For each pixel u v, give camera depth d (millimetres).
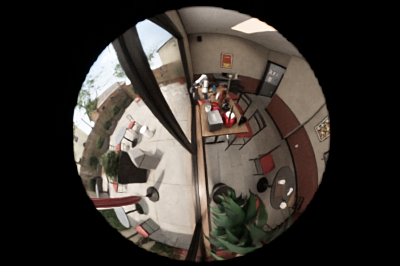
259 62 1390
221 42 1037
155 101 293
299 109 695
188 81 1434
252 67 1727
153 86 220
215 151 1728
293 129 1054
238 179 1319
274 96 1615
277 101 1546
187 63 1048
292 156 1136
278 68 1165
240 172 1395
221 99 990
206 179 1411
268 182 1088
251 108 2429
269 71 1563
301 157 721
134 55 72
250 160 1498
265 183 1081
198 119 1891
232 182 1306
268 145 1603
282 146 1476
